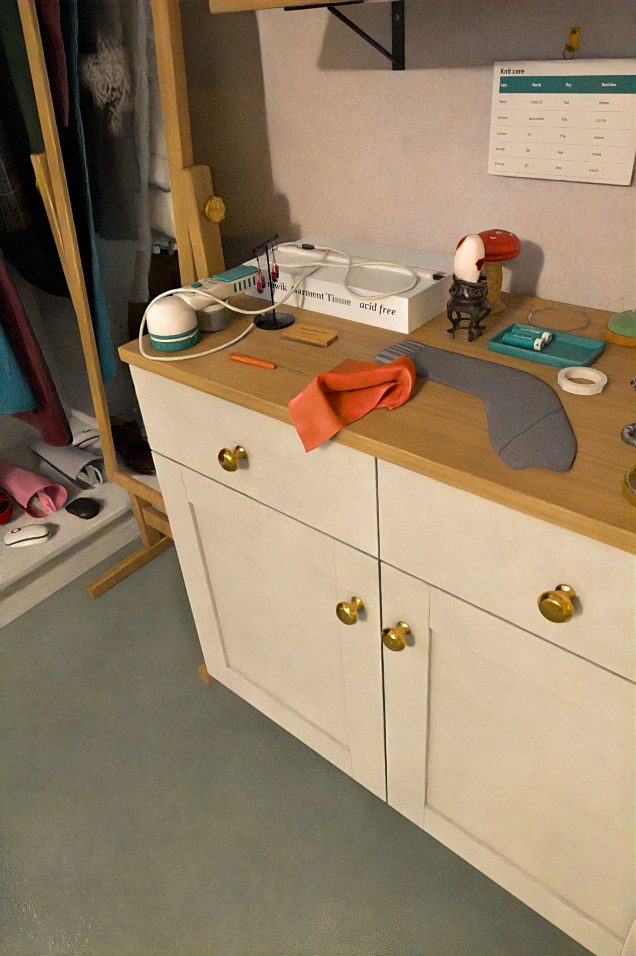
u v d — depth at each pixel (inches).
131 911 43.83
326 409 29.44
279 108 46.17
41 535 66.54
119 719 55.95
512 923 41.57
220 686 57.88
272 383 32.94
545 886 36.92
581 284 38.46
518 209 38.75
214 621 48.28
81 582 70.06
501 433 27.26
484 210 40.11
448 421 28.76
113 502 71.80
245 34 45.10
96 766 52.58
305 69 43.41
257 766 51.51
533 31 33.92
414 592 31.56
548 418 27.87
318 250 43.17
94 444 82.00
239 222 53.94
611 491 24.00
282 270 40.73
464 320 37.35
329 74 42.47
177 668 59.84
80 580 70.32
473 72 36.75
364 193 45.00
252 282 39.32
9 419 81.83
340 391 31.23
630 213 35.02
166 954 41.67
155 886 44.98
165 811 49.17
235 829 47.68
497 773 34.81
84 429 85.23
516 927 41.37
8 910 44.47
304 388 32.25
